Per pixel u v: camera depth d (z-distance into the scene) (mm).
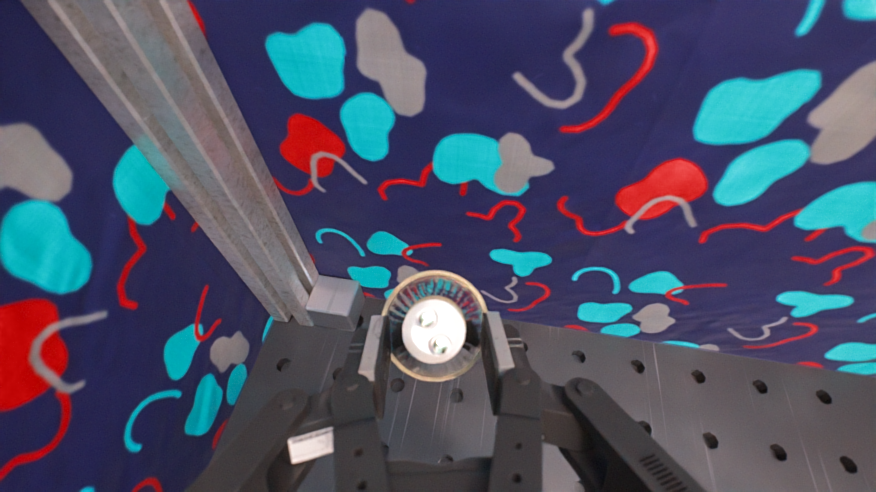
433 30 177
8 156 158
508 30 172
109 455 224
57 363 189
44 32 165
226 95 219
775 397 350
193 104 196
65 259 186
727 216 236
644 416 341
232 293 316
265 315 371
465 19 171
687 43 164
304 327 385
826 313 296
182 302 263
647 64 173
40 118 167
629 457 104
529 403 122
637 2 155
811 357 352
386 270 354
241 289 327
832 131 184
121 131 204
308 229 322
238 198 242
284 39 192
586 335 382
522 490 91
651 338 373
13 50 155
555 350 373
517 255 303
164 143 213
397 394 349
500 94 197
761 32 156
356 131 231
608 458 110
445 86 198
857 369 355
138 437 243
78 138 184
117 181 206
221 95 215
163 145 213
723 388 355
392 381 358
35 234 172
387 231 306
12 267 165
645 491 98
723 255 264
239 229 263
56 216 179
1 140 155
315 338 378
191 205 249
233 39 197
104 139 196
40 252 175
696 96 181
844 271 257
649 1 154
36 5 155
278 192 286
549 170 230
